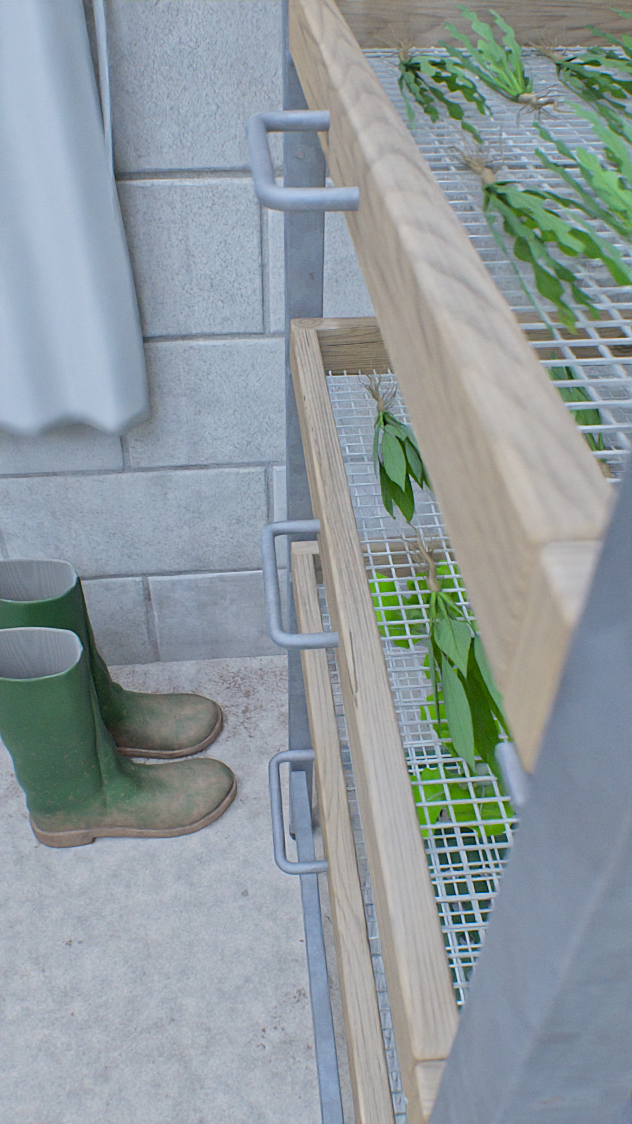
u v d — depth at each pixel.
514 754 0.178
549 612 0.152
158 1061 1.063
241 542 1.371
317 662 0.779
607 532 0.121
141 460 1.255
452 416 0.211
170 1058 1.066
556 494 0.166
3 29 0.844
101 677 1.284
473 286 0.232
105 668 1.304
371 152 0.312
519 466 0.172
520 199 0.324
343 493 0.563
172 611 1.455
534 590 0.159
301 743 1.130
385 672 0.452
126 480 1.274
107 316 1.017
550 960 0.155
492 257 1.106
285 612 1.481
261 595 1.450
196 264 1.076
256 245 1.067
